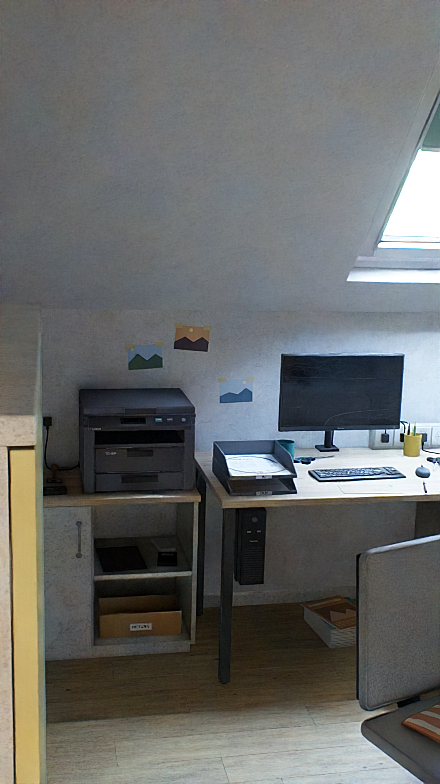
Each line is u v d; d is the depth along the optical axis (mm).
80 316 3711
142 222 3330
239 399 3908
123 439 3473
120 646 3532
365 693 2312
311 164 3187
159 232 3384
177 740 3006
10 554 641
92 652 3551
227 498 3227
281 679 3429
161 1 2595
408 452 3879
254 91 2897
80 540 3353
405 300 3909
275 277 3680
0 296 3581
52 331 3700
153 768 2847
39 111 2864
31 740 665
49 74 2755
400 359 3778
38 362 845
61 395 3758
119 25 2643
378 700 2332
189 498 3443
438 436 4022
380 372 3772
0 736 657
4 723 656
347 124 3054
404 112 3039
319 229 3472
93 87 2813
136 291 3652
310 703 3263
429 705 2366
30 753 666
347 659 3602
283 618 3963
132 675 3428
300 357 3692
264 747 2979
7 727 657
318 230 3476
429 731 2196
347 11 2692
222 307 3803
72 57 2715
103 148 3019
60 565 3402
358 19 2719
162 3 2600
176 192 3225
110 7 2592
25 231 3299
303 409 3738
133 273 3559
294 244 3527
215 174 3174
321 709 3223
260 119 2994
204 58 2772
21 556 637
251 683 3393
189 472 3472
